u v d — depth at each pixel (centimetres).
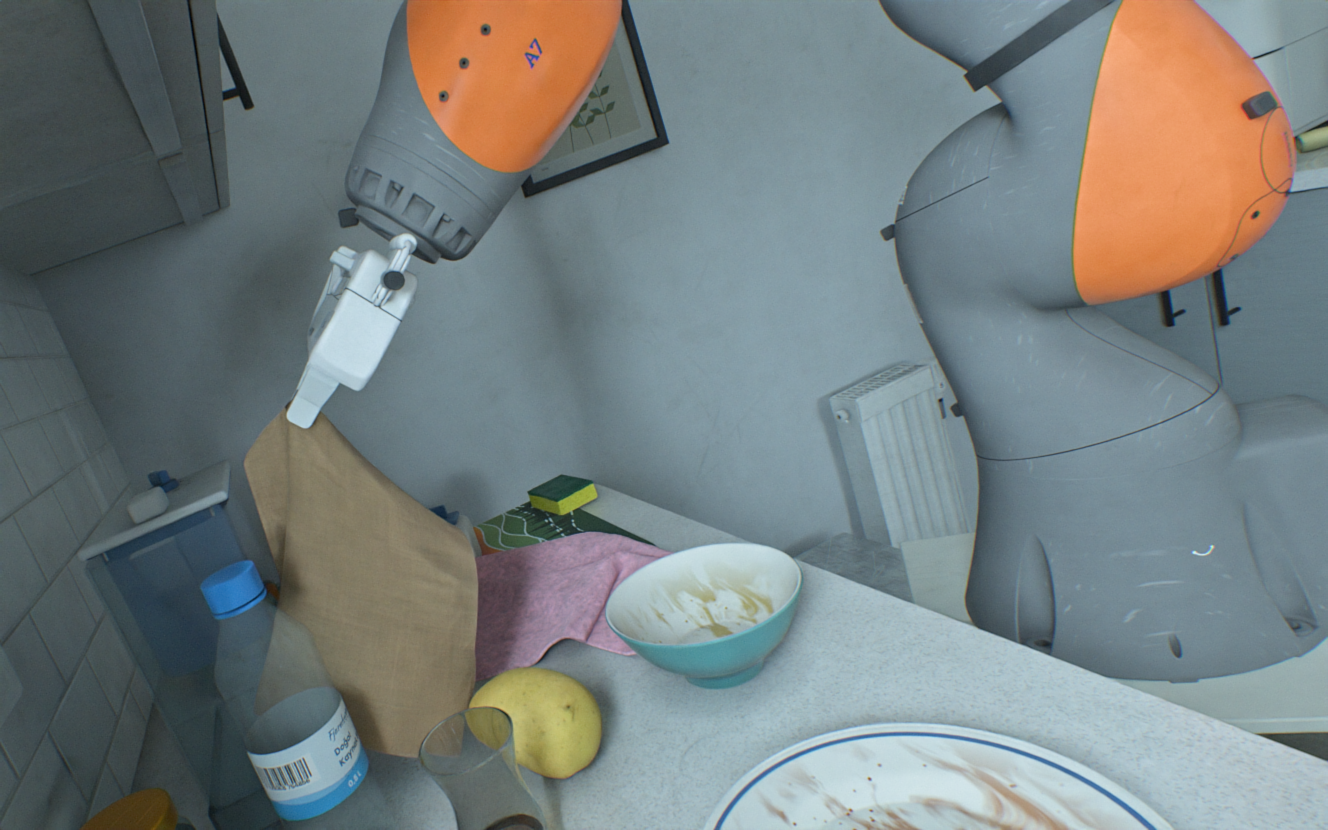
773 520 159.8
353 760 47.2
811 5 148.9
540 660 65.9
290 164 127.0
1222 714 54.1
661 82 142.5
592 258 142.8
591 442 146.9
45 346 108.6
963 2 52.7
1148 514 57.7
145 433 125.7
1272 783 33.8
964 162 58.8
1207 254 51.1
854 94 153.6
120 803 47.4
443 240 48.1
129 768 72.7
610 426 147.6
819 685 50.3
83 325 121.5
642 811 45.6
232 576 44.9
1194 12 49.3
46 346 109.1
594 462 147.6
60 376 109.8
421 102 45.3
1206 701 55.5
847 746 42.1
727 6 144.3
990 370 63.1
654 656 51.4
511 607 75.8
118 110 63.6
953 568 81.4
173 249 123.7
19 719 55.6
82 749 64.1
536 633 70.1
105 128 66.6
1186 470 56.6
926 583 80.6
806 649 54.3
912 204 63.6
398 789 56.2
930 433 155.2
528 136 46.8
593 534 82.6
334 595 51.5
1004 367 62.4
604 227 142.8
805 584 62.0
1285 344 132.5
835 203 155.3
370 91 129.0
